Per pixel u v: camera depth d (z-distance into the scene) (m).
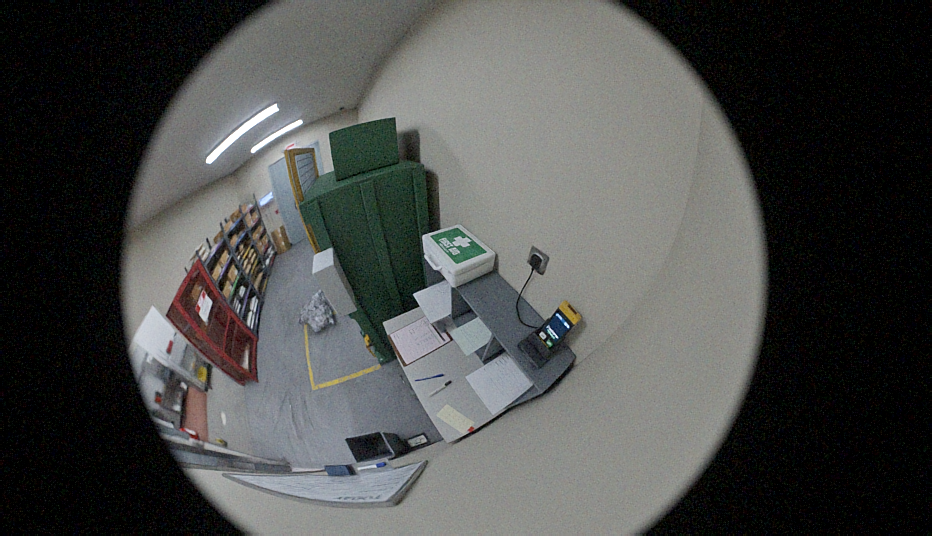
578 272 0.420
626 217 0.228
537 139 0.350
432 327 1.083
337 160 0.722
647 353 0.088
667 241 0.130
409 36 0.288
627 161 0.159
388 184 0.826
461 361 0.931
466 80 0.383
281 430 0.852
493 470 0.143
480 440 0.430
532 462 0.107
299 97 0.726
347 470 0.297
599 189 0.269
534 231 0.524
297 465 0.547
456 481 0.149
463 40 0.203
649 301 0.170
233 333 1.112
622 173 0.189
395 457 0.893
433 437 1.240
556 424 0.177
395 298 1.300
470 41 0.195
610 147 0.180
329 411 1.306
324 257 0.773
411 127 0.919
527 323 0.596
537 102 0.265
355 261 0.996
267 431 0.705
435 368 0.906
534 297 0.627
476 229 0.810
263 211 2.649
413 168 0.833
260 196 2.365
